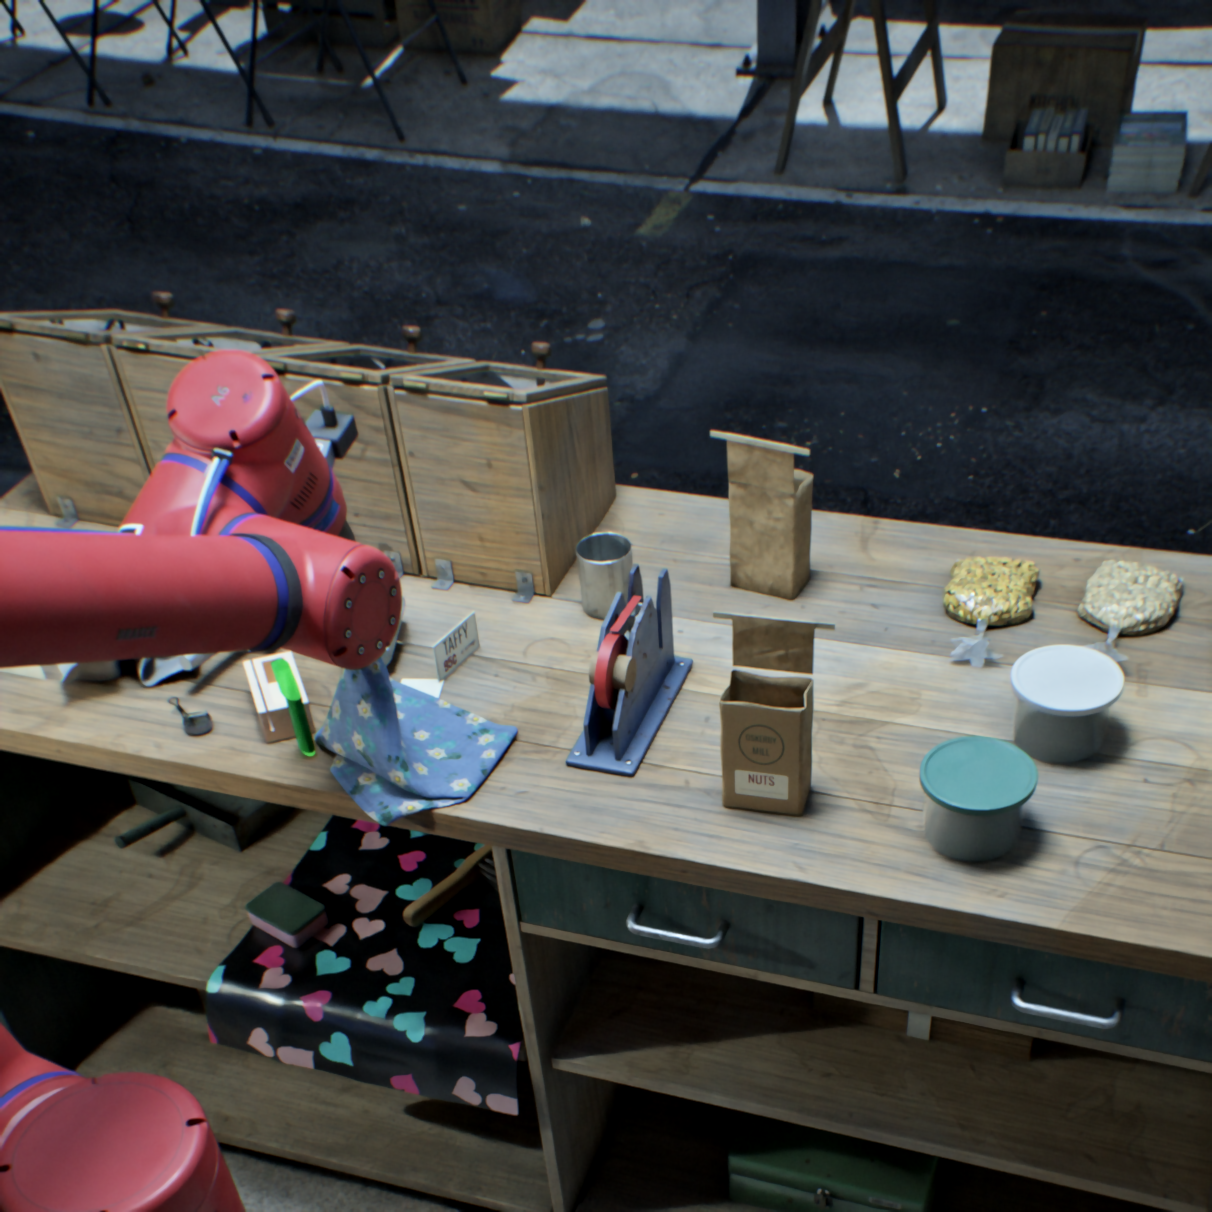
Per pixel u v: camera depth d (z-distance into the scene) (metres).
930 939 1.611
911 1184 2.124
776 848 1.620
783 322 4.429
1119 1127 1.869
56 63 6.049
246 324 4.541
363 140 5.485
